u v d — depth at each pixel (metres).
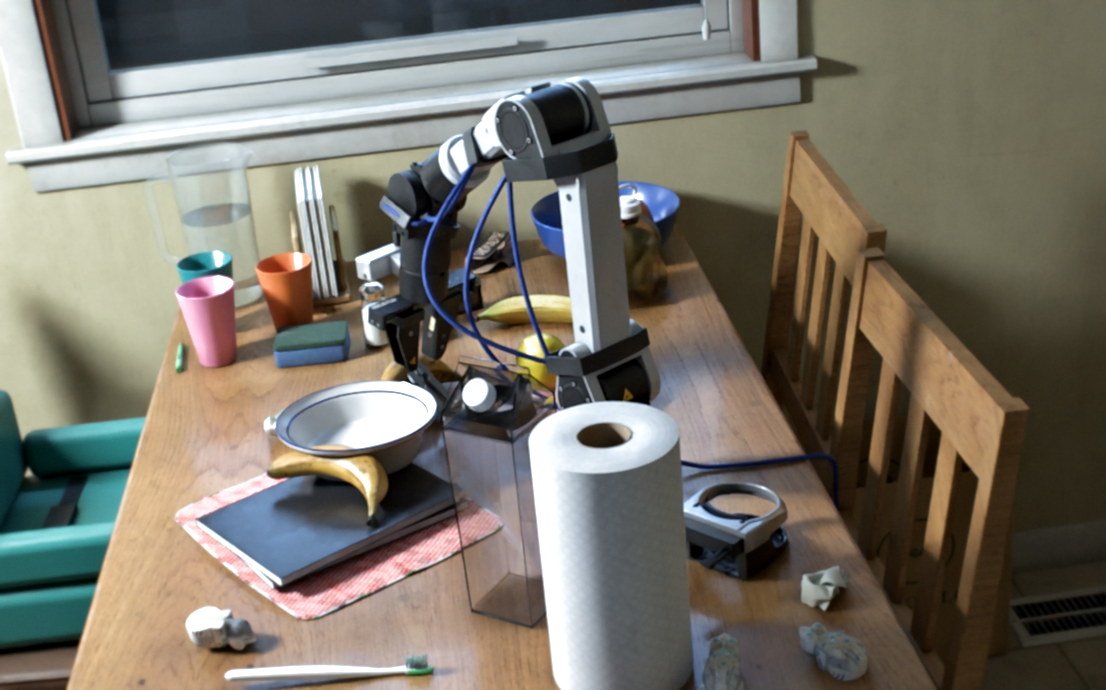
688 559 1.497
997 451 1.375
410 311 1.751
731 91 2.311
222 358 2.009
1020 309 2.527
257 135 2.242
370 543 1.548
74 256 2.307
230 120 2.258
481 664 1.371
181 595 1.518
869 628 1.369
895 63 2.332
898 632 1.360
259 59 2.288
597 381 1.532
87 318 2.348
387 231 2.348
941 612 2.465
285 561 1.510
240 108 2.308
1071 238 2.485
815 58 2.291
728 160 2.364
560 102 1.477
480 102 2.255
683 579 1.286
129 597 1.523
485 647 1.394
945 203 2.435
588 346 1.534
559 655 1.309
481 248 2.249
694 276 2.157
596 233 1.485
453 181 1.620
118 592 1.533
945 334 1.526
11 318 2.334
